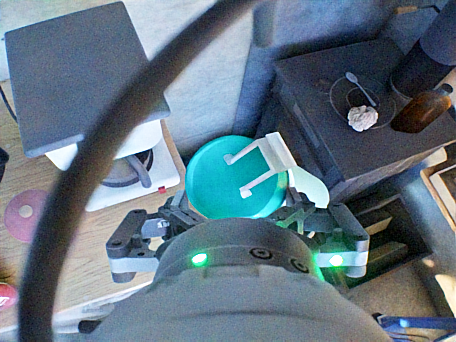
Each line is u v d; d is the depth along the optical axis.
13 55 0.482
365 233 0.192
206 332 0.068
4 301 0.577
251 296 0.082
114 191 0.684
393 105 1.012
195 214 0.219
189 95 1.217
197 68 1.087
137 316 0.082
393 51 1.096
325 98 1.001
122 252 0.190
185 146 1.596
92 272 0.661
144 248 0.203
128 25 0.514
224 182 0.277
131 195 0.692
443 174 1.051
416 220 1.460
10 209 0.576
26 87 0.462
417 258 1.333
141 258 0.191
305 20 1.020
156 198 0.726
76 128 0.443
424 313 1.499
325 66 1.046
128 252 0.194
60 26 0.507
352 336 0.072
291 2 0.923
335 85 1.022
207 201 0.280
